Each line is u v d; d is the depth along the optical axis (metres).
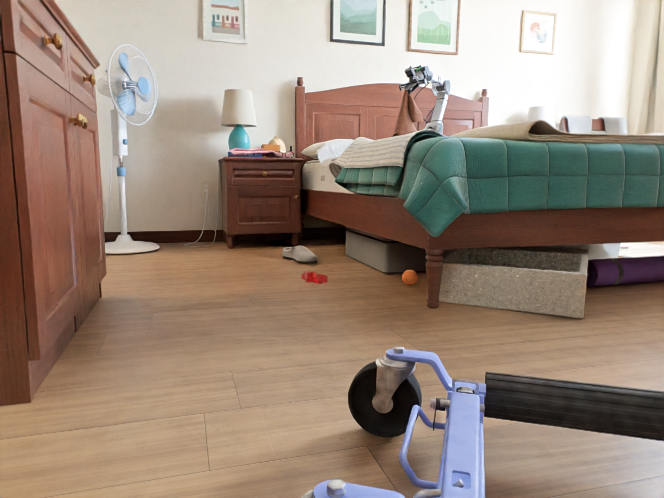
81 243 1.392
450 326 1.487
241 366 1.161
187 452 0.800
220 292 1.905
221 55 3.275
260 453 0.797
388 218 1.942
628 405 0.728
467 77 3.790
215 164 3.354
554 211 1.757
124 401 0.979
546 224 1.755
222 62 3.282
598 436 0.861
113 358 1.210
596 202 1.771
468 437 0.531
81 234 1.396
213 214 3.394
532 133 1.864
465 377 1.107
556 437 0.855
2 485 0.717
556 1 3.916
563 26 3.963
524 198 1.698
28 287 0.948
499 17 3.798
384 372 0.825
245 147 3.203
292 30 3.381
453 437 0.530
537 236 1.751
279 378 1.093
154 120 3.212
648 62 3.812
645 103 3.858
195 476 0.736
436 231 1.558
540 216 1.744
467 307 1.708
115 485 0.715
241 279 2.150
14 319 0.947
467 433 0.539
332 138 3.500
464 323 1.519
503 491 0.707
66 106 1.272
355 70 3.539
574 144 1.745
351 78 3.539
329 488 0.460
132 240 2.979
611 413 0.729
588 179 1.754
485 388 0.805
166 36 3.168
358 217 2.273
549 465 0.772
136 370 1.135
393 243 2.255
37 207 0.984
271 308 1.676
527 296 1.643
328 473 0.745
